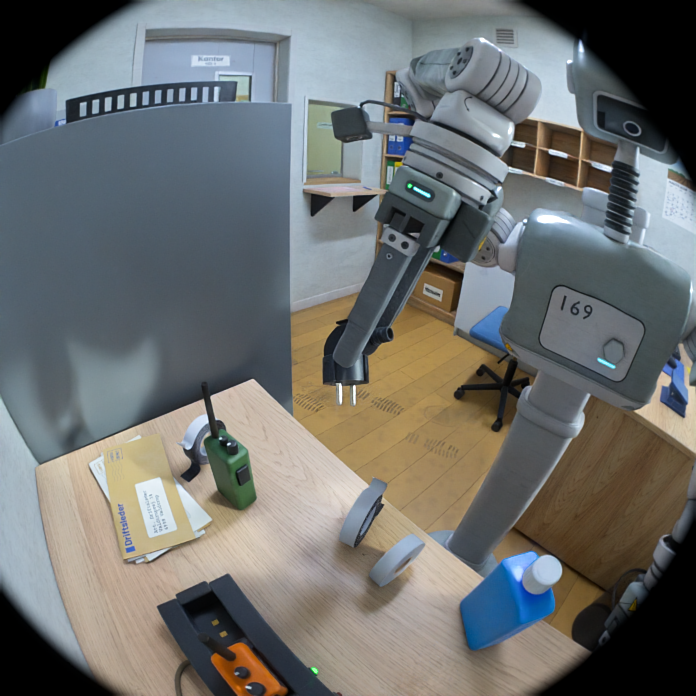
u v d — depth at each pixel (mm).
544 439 624
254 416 648
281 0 1403
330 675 275
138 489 473
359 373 284
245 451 431
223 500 488
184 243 557
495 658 270
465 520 871
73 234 422
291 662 252
